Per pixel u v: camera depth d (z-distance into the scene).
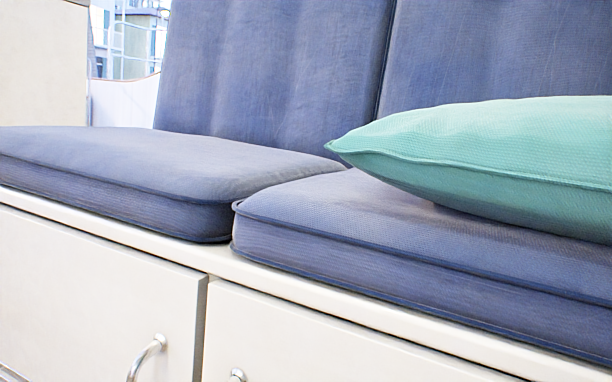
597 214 0.278
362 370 0.341
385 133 0.355
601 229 0.285
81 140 0.584
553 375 0.285
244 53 0.892
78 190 0.498
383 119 0.379
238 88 0.900
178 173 0.459
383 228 0.349
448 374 0.309
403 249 0.332
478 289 0.306
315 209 0.378
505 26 0.683
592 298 0.271
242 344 0.395
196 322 0.421
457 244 0.324
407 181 0.345
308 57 0.831
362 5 0.788
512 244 0.314
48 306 0.533
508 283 0.297
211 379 0.419
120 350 0.478
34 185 0.540
